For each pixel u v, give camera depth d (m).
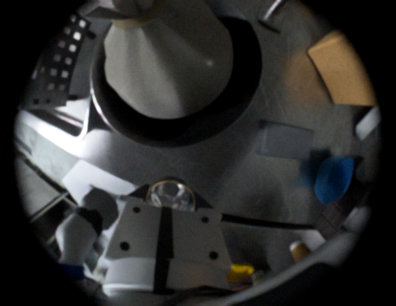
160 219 0.081
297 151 0.176
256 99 0.182
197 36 0.064
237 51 0.138
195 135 0.141
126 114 0.152
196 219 0.098
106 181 0.392
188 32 0.059
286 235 0.261
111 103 0.137
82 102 0.179
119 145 0.202
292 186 0.221
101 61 0.115
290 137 0.171
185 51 0.066
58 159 1.139
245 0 0.133
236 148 0.202
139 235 0.069
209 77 0.089
